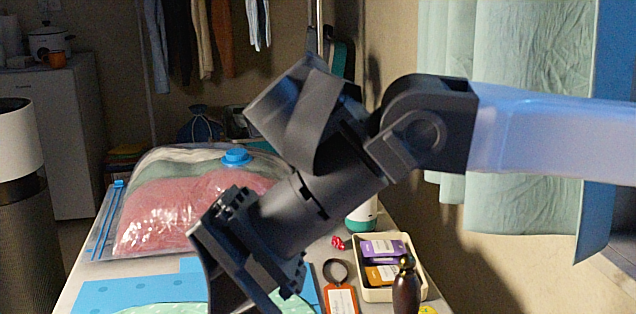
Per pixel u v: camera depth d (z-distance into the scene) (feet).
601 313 2.691
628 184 1.254
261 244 1.406
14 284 5.284
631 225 2.726
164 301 3.217
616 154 1.232
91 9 10.173
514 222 2.552
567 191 2.498
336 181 1.368
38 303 5.441
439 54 2.955
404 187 5.673
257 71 10.824
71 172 9.321
